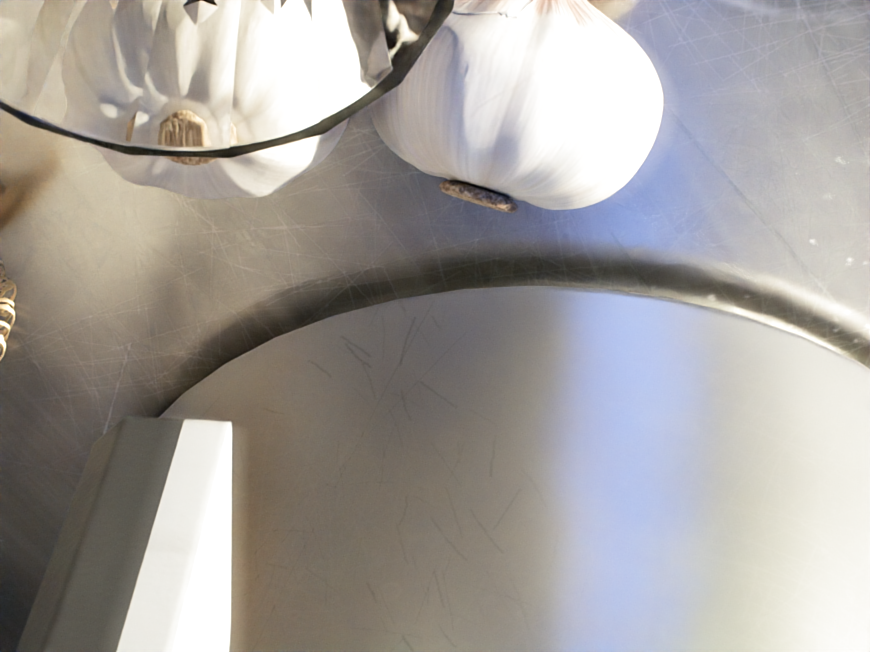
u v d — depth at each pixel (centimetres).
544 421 41.6
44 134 43.2
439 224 44.3
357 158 43.0
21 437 50.5
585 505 40.1
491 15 35.6
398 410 42.6
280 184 37.1
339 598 39.5
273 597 40.3
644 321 43.8
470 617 38.4
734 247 44.1
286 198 44.0
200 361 48.0
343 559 40.2
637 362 42.9
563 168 35.9
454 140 35.6
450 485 40.7
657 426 41.7
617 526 39.8
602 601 38.5
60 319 47.3
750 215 43.4
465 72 35.1
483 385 42.5
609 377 42.5
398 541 40.0
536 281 45.3
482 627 38.2
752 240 44.0
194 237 45.1
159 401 49.2
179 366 48.2
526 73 35.1
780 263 44.4
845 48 40.1
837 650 39.2
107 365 48.3
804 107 41.2
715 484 41.0
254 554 41.5
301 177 43.5
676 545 39.6
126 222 44.9
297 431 43.4
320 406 43.6
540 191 36.5
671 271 44.8
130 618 11.2
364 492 41.2
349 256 45.2
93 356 48.1
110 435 13.3
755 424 42.4
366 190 43.7
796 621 39.3
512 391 42.3
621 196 43.3
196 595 12.0
